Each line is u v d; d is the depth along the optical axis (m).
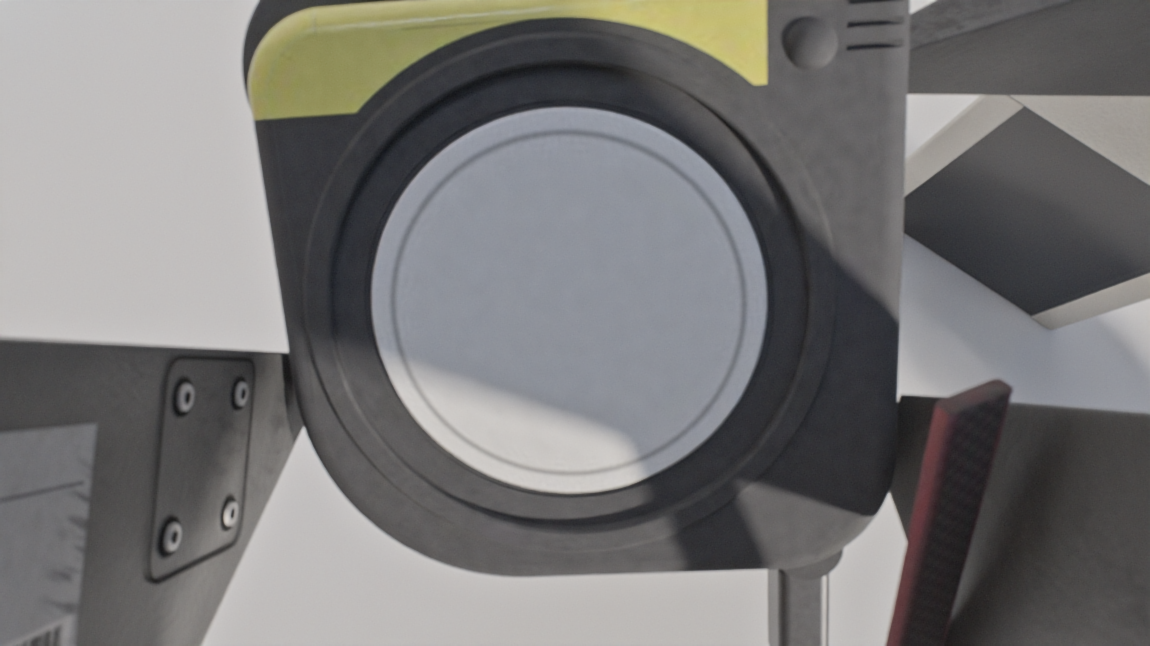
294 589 0.323
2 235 0.344
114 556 0.066
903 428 0.100
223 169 0.358
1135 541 0.058
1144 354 0.374
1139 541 0.057
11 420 0.053
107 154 0.355
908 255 0.375
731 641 0.333
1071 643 0.064
